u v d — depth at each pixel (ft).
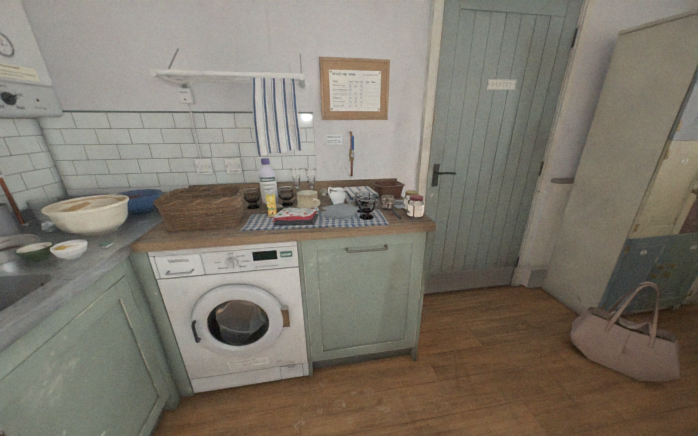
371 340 4.890
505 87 5.560
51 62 4.160
